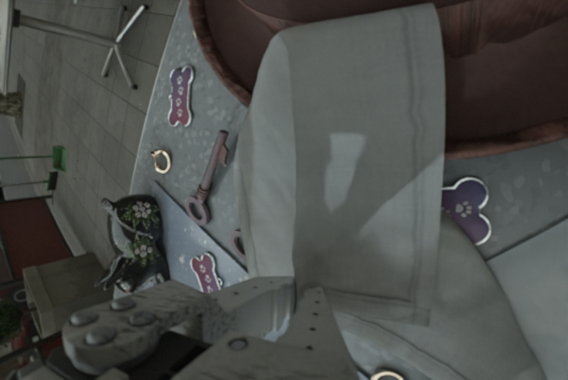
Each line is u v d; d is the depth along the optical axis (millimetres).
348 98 82
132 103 1593
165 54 216
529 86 92
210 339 71
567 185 90
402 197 101
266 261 164
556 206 93
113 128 1766
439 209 97
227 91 180
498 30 85
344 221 119
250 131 139
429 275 106
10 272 1803
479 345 94
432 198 96
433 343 106
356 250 120
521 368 87
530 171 97
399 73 72
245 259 181
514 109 93
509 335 91
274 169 144
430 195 95
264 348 53
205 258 202
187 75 199
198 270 208
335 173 104
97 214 2066
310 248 120
